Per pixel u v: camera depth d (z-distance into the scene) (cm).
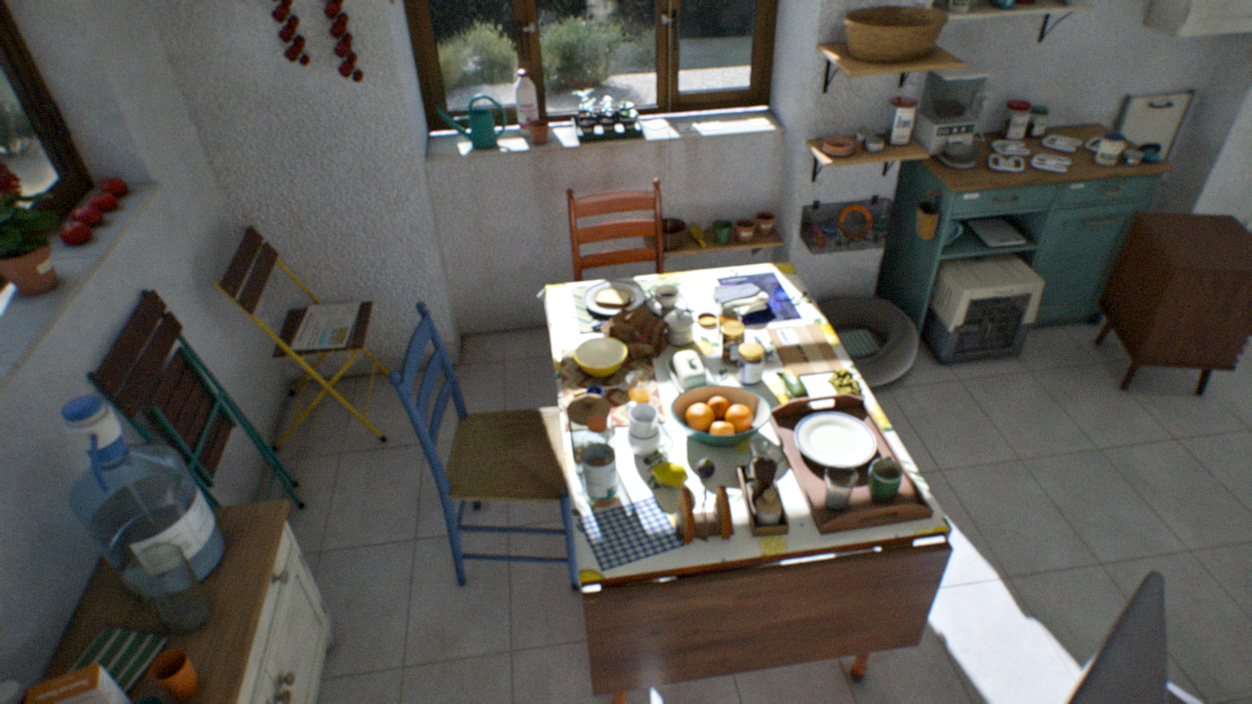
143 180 243.0
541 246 352.7
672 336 233.4
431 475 300.8
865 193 334.3
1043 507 281.1
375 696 229.6
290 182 293.6
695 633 182.9
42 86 220.4
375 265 320.2
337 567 267.1
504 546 272.6
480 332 375.9
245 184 291.6
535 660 237.7
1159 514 277.3
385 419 327.2
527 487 233.4
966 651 236.8
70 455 187.5
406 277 325.9
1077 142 336.5
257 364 311.9
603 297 253.8
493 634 245.1
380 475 301.4
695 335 240.4
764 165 344.8
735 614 180.6
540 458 243.1
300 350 290.3
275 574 197.7
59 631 176.6
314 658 221.1
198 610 180.9
